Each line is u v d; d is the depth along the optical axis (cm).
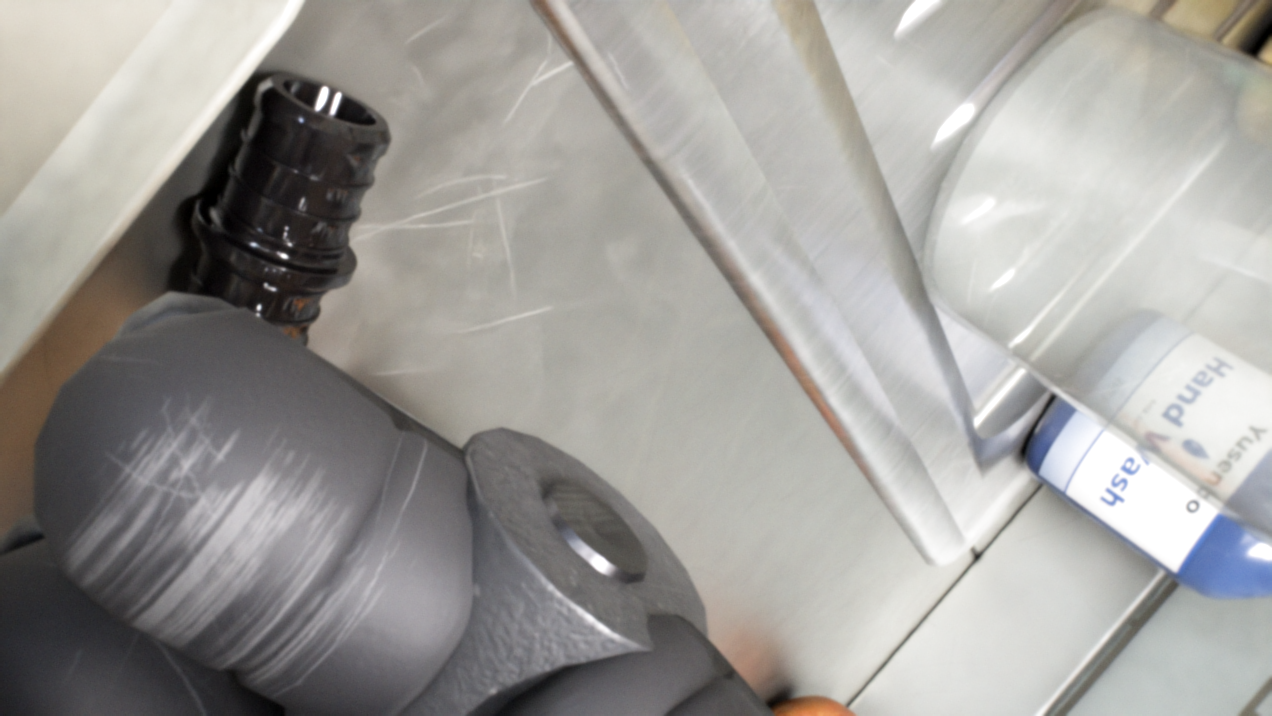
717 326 26.6
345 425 5.2
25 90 13.5
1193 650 47.2
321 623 5.0
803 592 39.4
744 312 27.0
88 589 5.0
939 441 39.0
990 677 48.4
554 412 24.3
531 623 5.2
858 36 24.6
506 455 5.9
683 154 21.6
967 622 49.6
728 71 21.4
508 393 22.9
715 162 22.4
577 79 19.5
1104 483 42.6
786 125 23.5
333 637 5.1
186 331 5.2
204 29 14.0
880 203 28.2
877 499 39.1
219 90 13.6
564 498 5.8
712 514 31.7
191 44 14.1
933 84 27.6
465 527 5.3
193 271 15.7
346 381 5.4
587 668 5.2
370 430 5.3
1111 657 48.3
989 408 41.6
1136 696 47.4
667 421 27.4
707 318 26.1
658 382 26.3
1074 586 48.6
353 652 5.1
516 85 18.7
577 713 5.1
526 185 20.1
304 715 5.5
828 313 28.9
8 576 6.1
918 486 39.6
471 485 5.5
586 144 20.5
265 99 14.6
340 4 15.8
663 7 19.4
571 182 20.8
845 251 27.9
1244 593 40.7
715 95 21.5
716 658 5.6
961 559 49.3
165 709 6.1
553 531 5.6
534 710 5.1
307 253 15.2
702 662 5.5
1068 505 49.9
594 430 25.6
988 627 49.2
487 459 5.7
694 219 23.4
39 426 16.4
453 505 5.3
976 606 49.8
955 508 44.1
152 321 5.7
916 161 29.1
